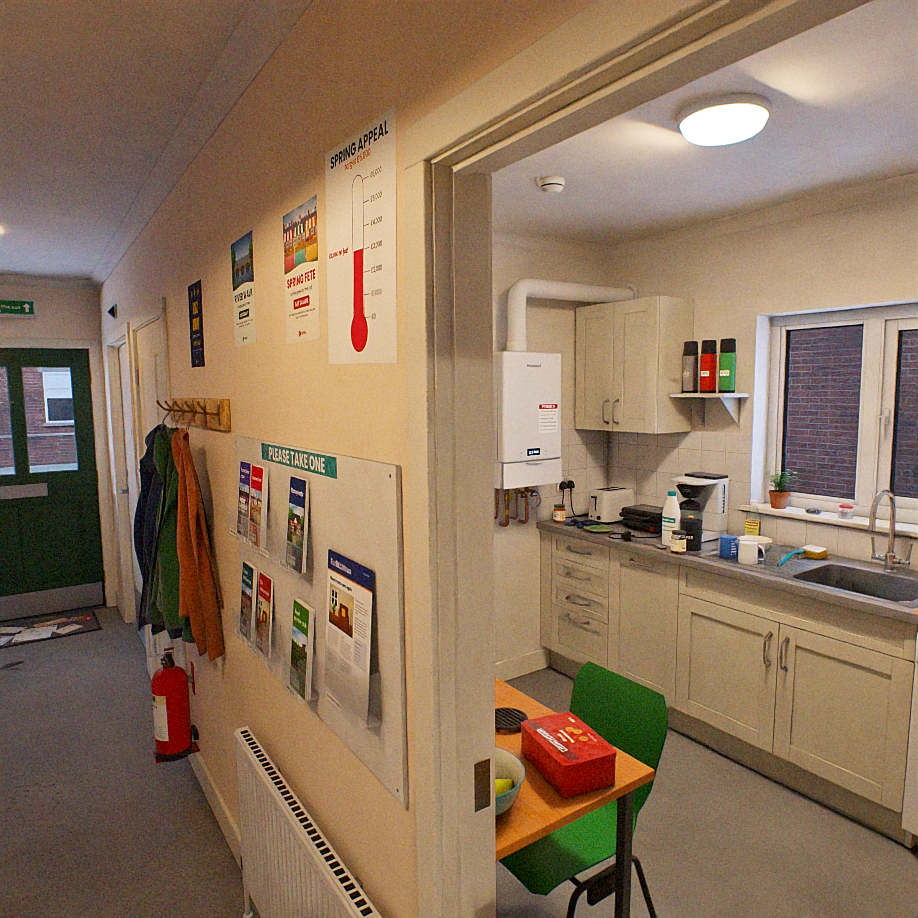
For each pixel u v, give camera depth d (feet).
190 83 5.857
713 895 7.012
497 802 4.514
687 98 6.280
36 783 9.138
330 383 4.444
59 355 15.803
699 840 7.894
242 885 7.232
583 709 6.887
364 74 3.743
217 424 6.843
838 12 1.903
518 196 9.496
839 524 9.658
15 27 4.865
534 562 12.633
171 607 7.542
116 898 7.027
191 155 7.176
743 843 7.822
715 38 1.999
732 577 9.115
